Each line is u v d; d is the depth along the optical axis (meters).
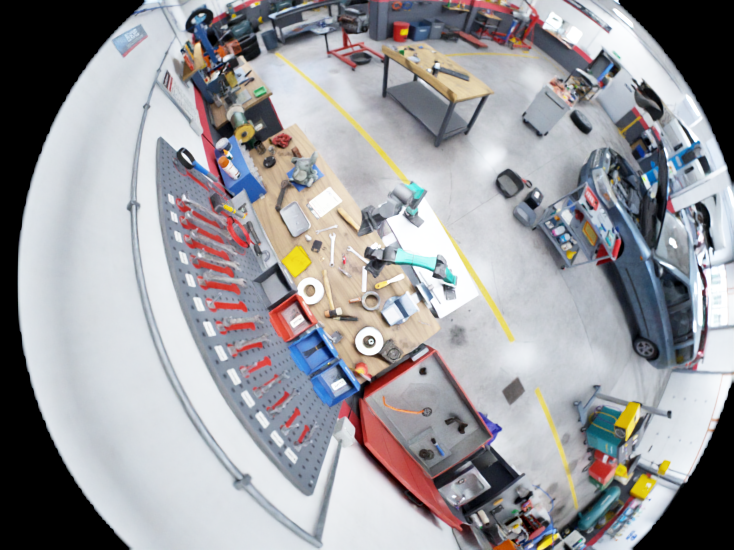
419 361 1.335
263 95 1.595
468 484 1.385
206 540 0.089
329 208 1.451
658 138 2.423
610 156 1.858
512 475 1.352
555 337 2.313
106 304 0.185
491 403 2.190
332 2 2.194
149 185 0.419
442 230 1.447
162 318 0.340
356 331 1.363
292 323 0.943
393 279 1.403
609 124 3.199
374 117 2.585
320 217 1.443
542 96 2.008
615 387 2.242
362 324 1.370
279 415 0.516
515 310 2.333
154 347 0.279
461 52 2.999
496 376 2.232
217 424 0.328
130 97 0.244
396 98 2.459
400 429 1.467
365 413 1.085
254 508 0.233
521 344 2.287
